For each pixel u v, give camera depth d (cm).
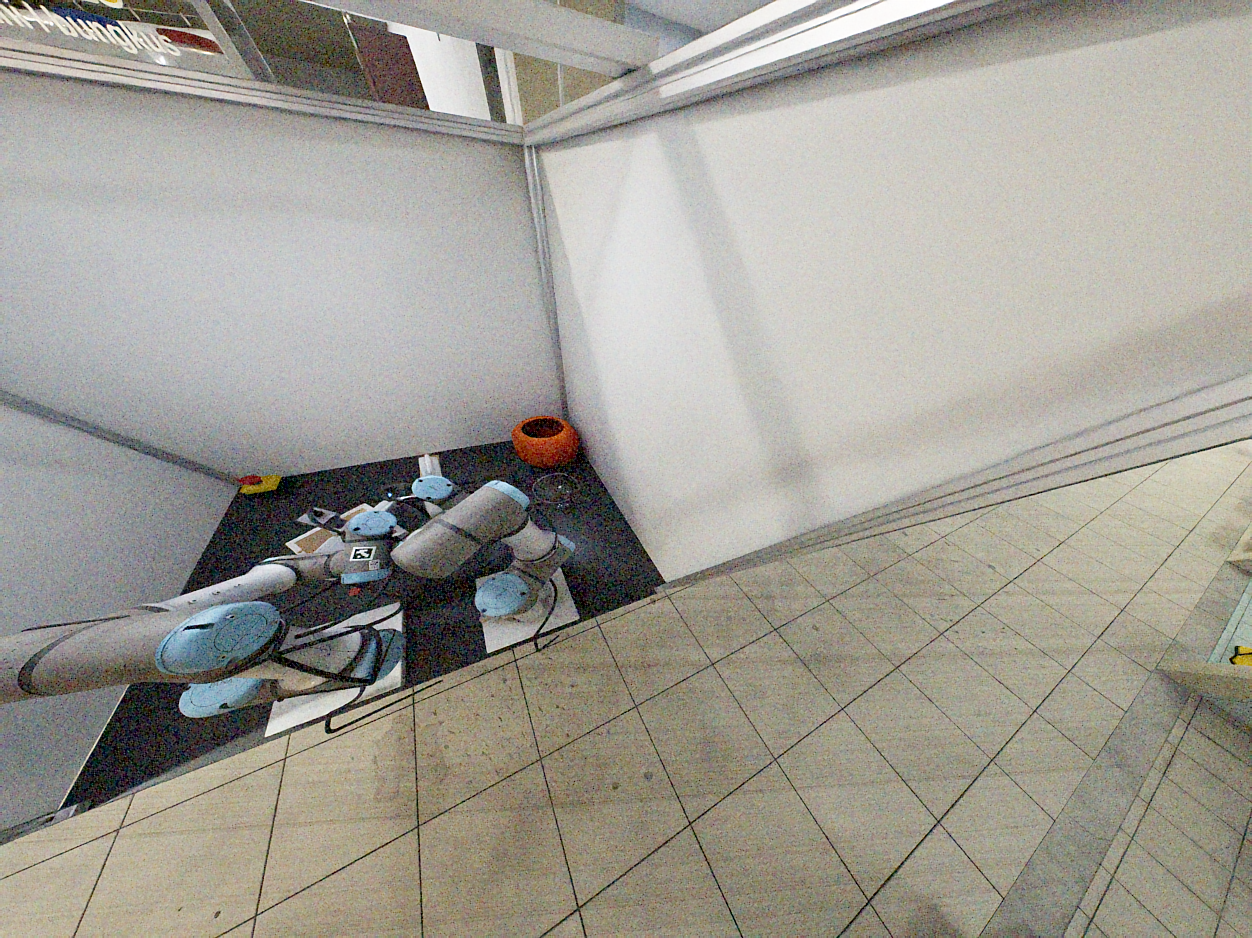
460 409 82.9
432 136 38.8
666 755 95.5
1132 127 7.9
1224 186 7.2
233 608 25.1
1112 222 8.6
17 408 48.6
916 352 13.5
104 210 35.6
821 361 17.5
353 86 257.2
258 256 43.3
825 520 21.6
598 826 83.7
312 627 56.3
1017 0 8.3
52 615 44.2
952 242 11.4
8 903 68.8
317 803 83.0
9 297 39.0
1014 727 107.8
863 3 10.3
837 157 13.4
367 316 54.8
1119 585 157.0
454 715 99.0
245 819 80.1
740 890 77.5
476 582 63.6
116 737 43.9
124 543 54.4
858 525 18.0
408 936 69.4
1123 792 96.9
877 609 137.3
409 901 72.8
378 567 44.3
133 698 47.2
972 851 85.3
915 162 11.5
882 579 149.2
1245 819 94.2
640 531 71.8
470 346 67.0
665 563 62.9
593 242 37.5
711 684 110.8
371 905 72.0
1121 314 9.0
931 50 10.2
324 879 74.2
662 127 21.4
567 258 47.5
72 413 53.0
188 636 22.3
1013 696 115.1
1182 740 108.4
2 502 44.0
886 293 13.7
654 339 33.2
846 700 110.2
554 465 87.6
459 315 60.1
